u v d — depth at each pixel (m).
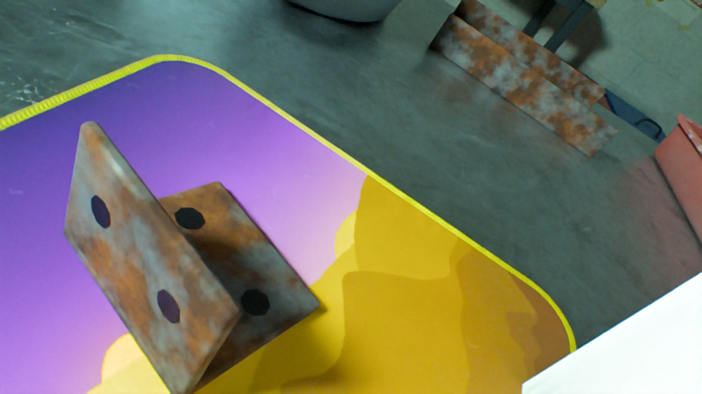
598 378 0.138
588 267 0.262
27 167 0.135
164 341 0.106
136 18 0.215
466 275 0.198
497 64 0.373
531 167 0.317
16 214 0.124
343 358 0.142
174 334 0.102
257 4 0.284
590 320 0.228
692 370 0.112
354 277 0.167
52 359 0.106
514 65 0.370
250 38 0.253
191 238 0.140
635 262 0.296
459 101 0.334
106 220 0.106
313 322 0.146
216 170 0.169
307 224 0.173
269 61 0.246
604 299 0.247
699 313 0.120
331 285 0.159
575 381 0.146
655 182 0.431
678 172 0.433
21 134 0.141
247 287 0.137
